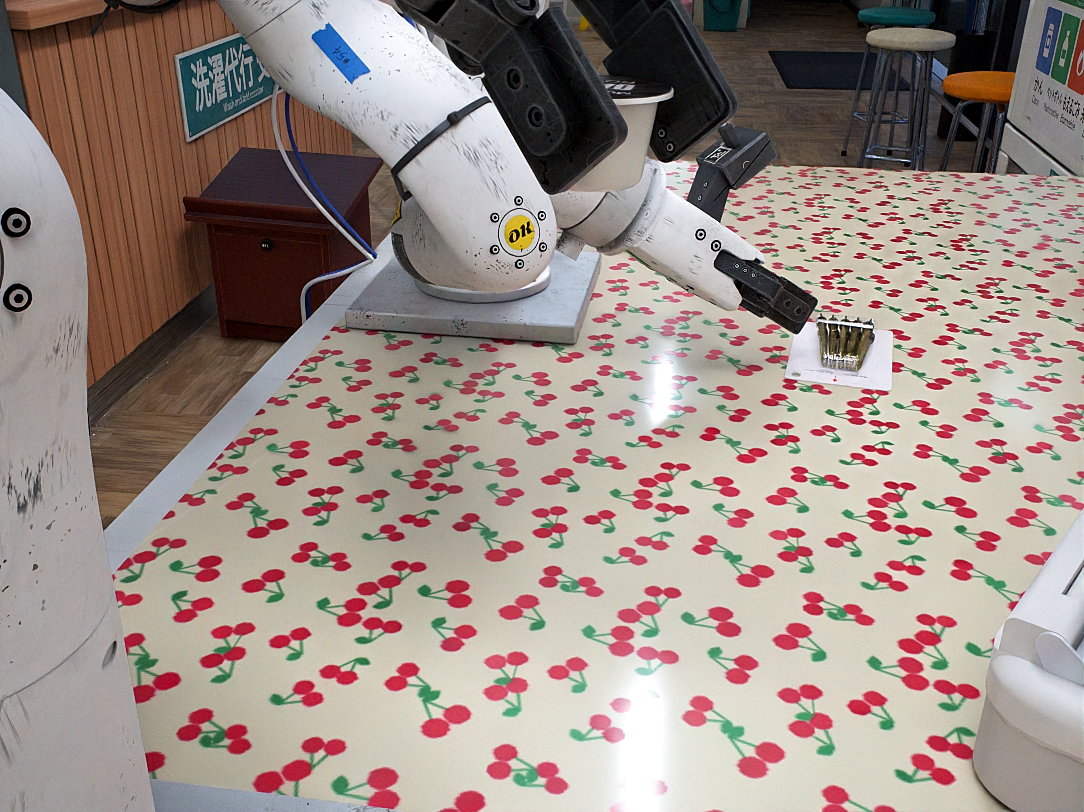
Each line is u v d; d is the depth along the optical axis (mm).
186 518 674
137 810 333
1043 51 2444
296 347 922
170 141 2851
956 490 713
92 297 2512
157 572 622
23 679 277
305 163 2993
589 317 982
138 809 334
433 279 734
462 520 674
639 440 771
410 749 499
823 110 5964
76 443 281
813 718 520
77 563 287
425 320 936
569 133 297
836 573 627
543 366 884
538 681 541
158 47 2754
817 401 830
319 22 637
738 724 516
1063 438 780
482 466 735
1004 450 763
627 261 1123
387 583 614
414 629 577
